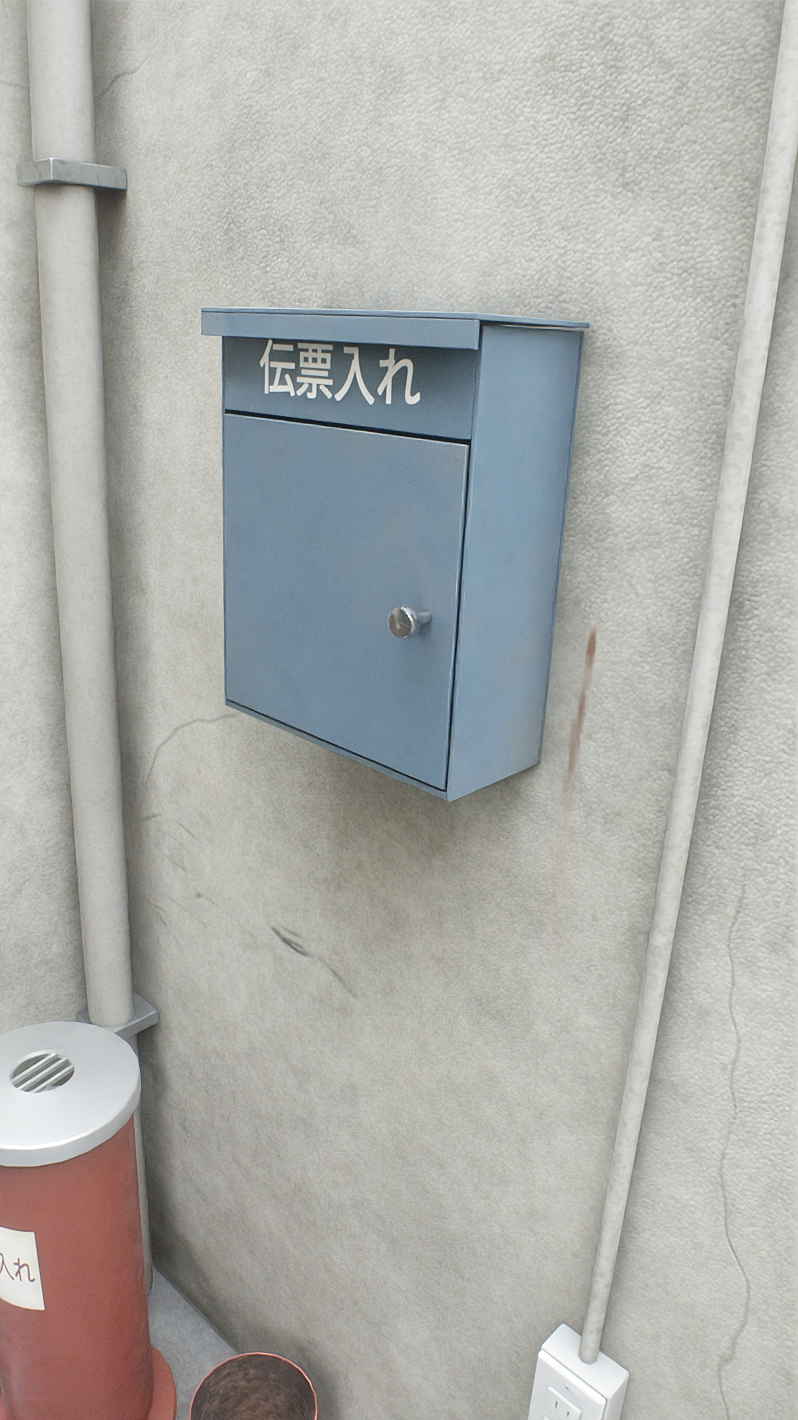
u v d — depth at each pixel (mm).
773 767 664
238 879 1136
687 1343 827
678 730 708
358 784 957
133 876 1305
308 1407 1234
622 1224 848
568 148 665
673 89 607
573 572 739
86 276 999
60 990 1380
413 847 924
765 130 576
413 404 665
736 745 680
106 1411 1209
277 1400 1275
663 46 605
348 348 692
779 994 698
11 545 1156
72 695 1146
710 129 598
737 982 719
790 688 644
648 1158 813
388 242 787
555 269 692
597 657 741
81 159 961
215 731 1101
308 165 827
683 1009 757
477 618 688
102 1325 1161
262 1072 1194
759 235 572
